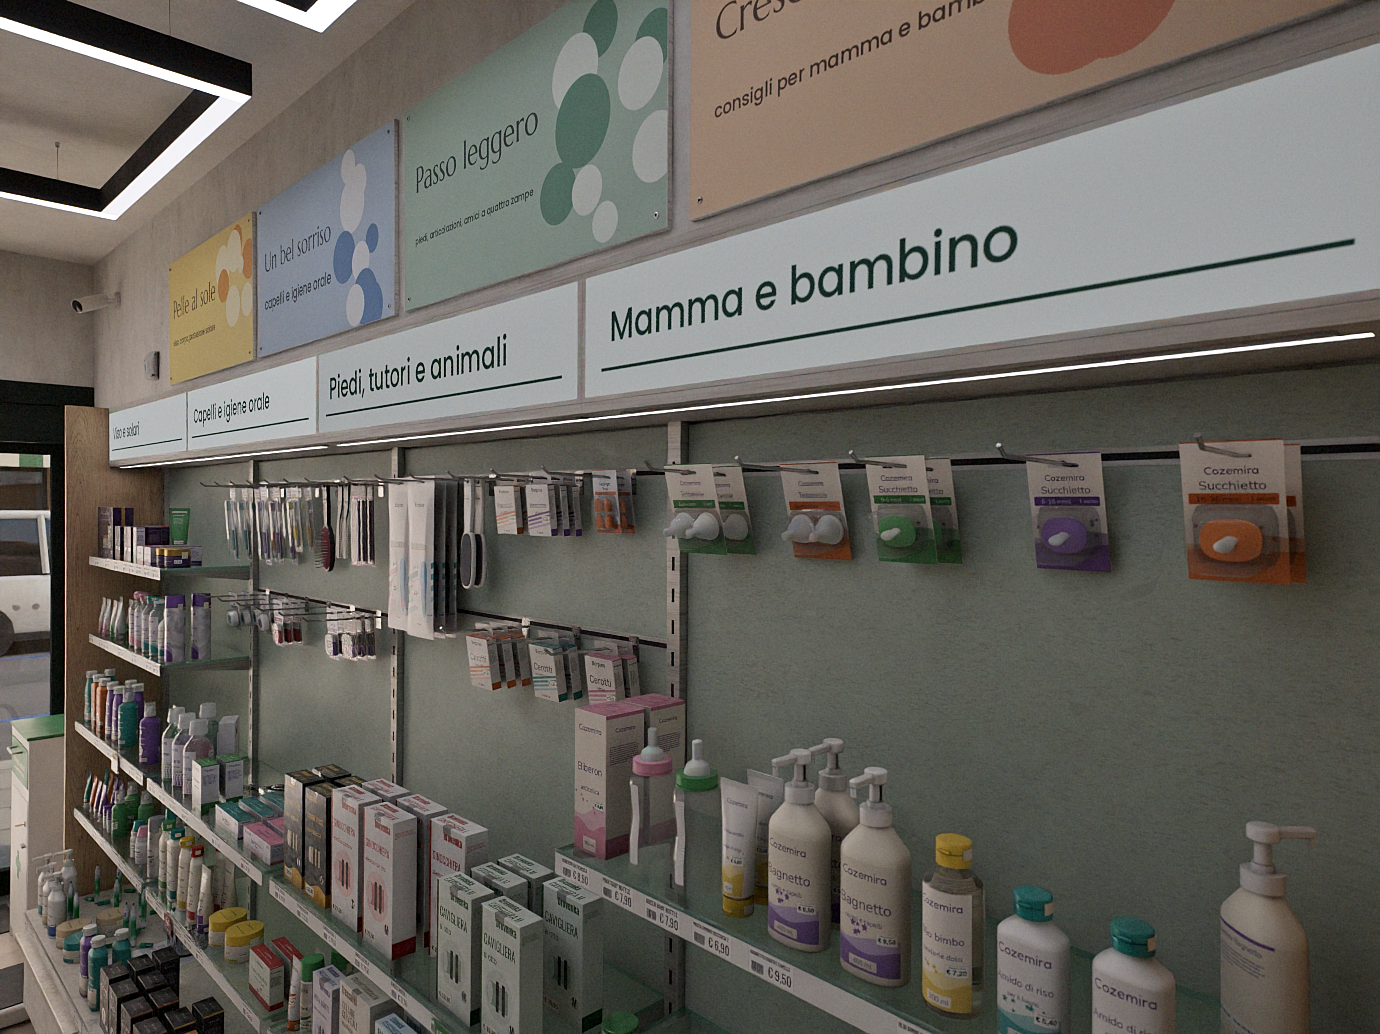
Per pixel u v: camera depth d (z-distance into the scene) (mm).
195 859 2362
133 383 3874
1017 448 1018
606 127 1551
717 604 1359
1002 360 835
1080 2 973
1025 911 778
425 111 2008
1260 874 757
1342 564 806
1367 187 641
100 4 2104
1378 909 790
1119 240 760
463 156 1893
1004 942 789
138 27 1949
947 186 874
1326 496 814
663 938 1449
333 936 1653
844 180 1208
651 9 1466
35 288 4241
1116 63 946
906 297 907
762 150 1296
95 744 3018
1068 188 790
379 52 2193
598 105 1566
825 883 952
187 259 3273
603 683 1442
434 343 1600
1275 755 843
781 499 1268
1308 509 823
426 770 2012
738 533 1280
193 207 3257
